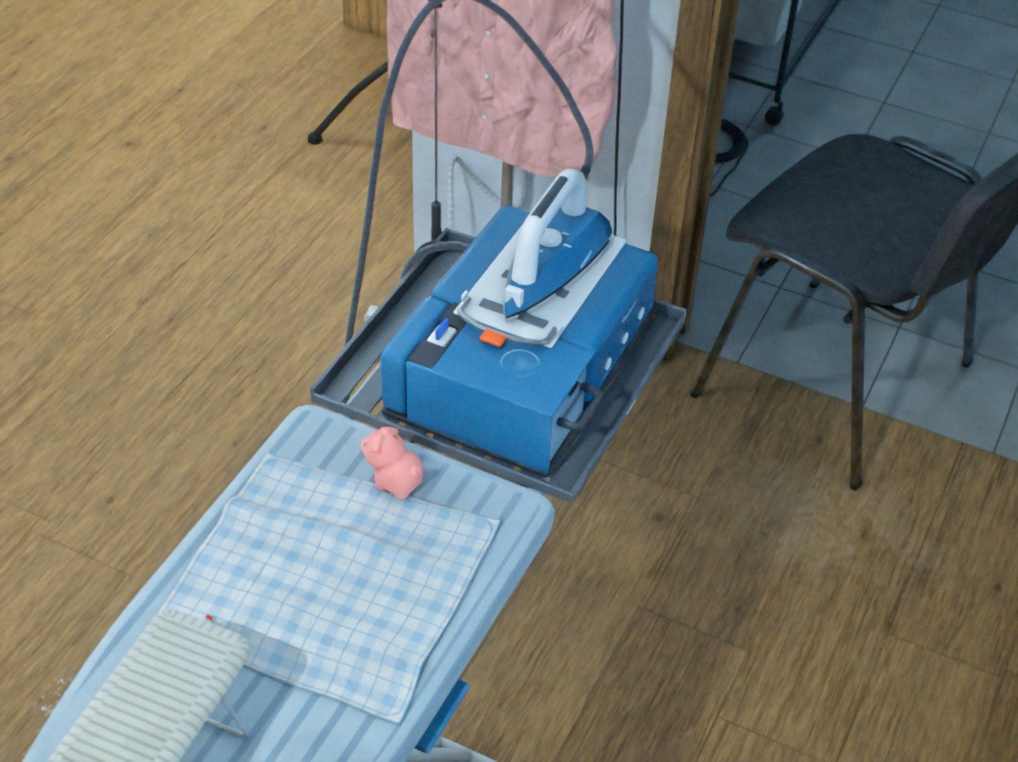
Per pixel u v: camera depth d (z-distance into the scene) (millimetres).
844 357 3515
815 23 4549
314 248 3738
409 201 3880
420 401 2076
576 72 2785
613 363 2175
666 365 3479
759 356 3509
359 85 3981
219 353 3466
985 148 4120
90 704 1595
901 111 4233
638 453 3283
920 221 3129
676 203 3177
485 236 2228
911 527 3156
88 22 4441
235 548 1920
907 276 3000
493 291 2136
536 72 2828
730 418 3365
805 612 2993
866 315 3621
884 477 3253
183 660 1634
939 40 4504
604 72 2754
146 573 3015
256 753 1715
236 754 1713
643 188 3210
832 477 3249
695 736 2785
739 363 3491
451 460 2043
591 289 2146
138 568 3023
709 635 2949
